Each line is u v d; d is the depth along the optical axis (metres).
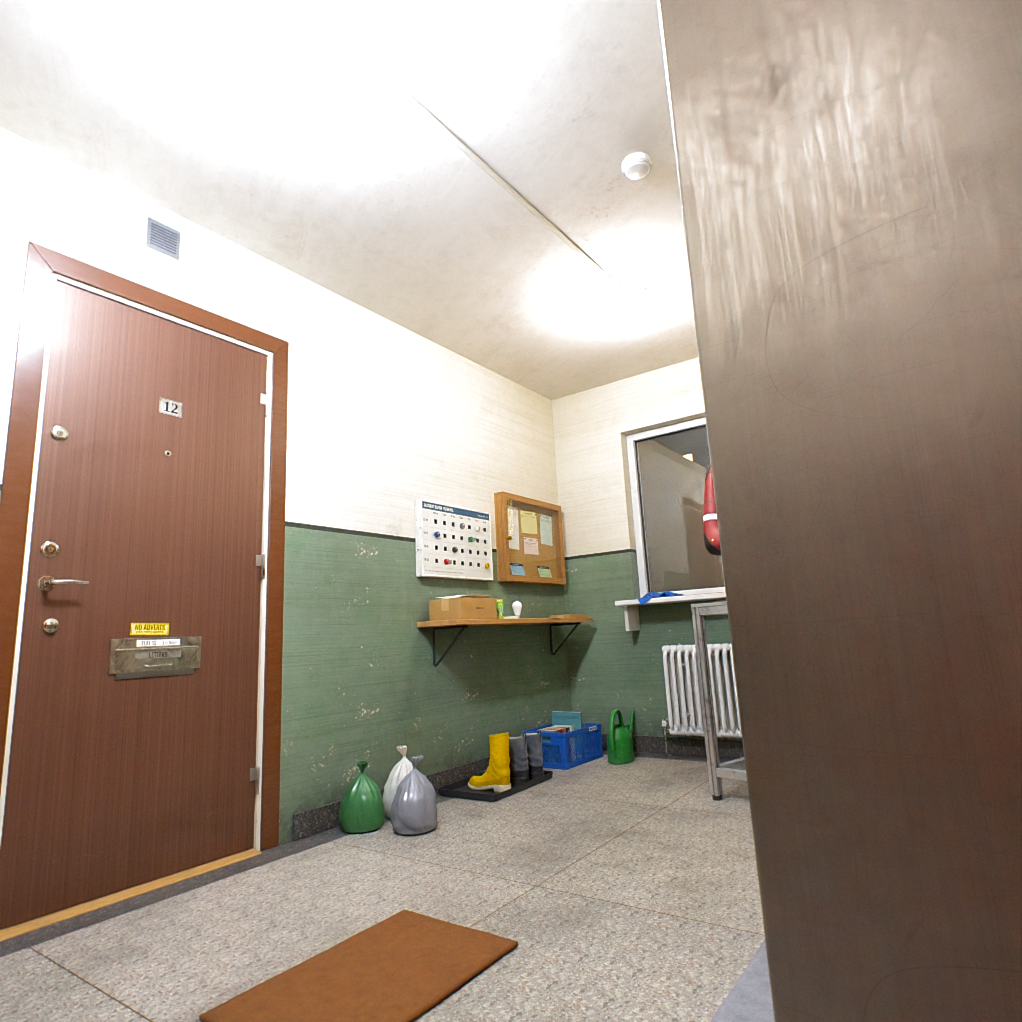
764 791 0.324
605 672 4.305
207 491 2.536
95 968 1.602
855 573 0.313
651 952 1.541
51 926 1.869
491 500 4.033
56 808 1.978
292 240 2.791
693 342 3.990
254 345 2.796
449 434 3.795
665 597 3.875
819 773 0.311
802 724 0.318
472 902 1.886
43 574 2.045
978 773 0.275
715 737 2.910
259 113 2.121
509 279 3.182
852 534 0.316
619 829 2.509
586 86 2.081
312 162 2.347
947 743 0.283
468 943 1.607
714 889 1.891
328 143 2.262
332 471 3.037
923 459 0.302
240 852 2.425
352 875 2.157
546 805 2.917
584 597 4.472
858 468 0.318
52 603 2.053
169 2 1.745
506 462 4.235
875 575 0.308
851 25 0.348
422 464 3.560
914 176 0.320
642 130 2.276
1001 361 0.290
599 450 4.555
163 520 2.378
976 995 0.266
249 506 2.675
